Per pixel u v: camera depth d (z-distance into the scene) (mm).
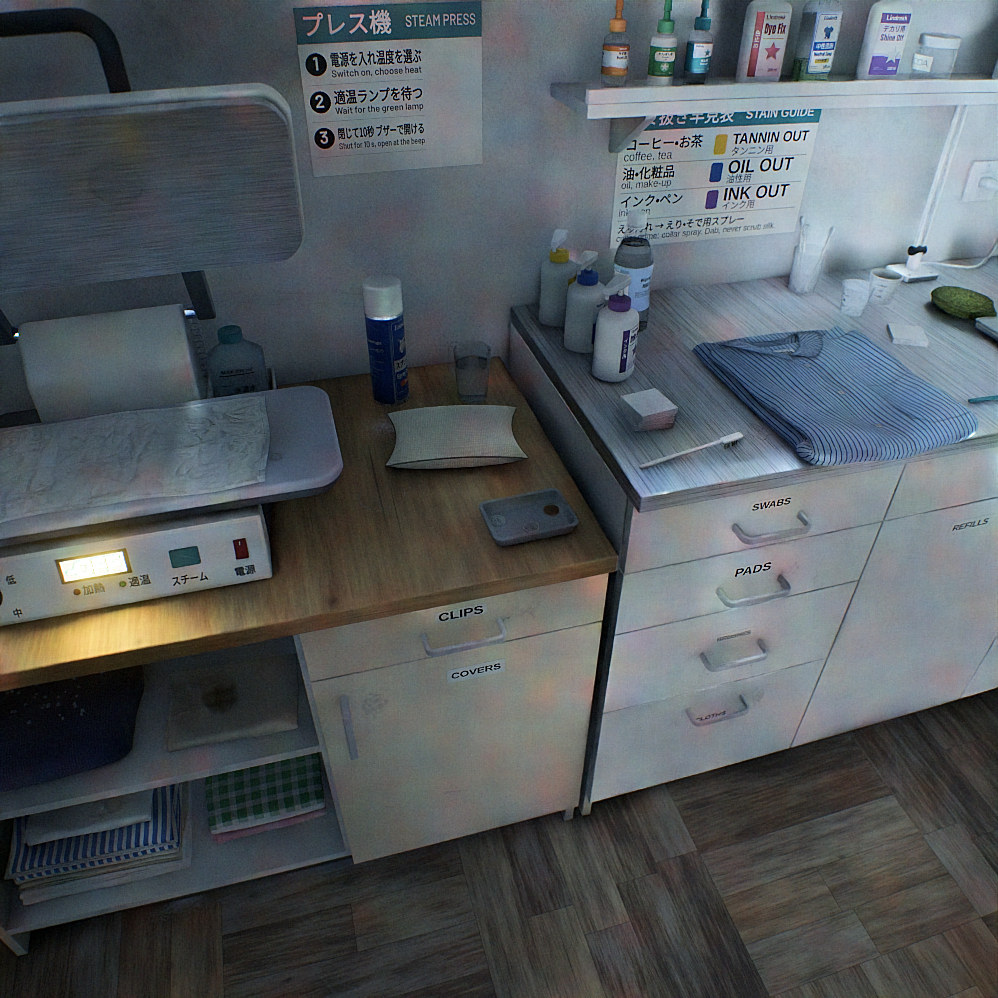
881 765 1674
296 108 1175
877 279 1466
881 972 1343
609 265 1485
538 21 1192
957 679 1649
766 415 1159
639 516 1069
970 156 1553
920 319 1446
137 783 1177
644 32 1243
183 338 1179
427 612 1068
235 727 1235
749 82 1238
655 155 1374
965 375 1280
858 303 1497
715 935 1398
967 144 1534
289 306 1361
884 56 1262
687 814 1587
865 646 1451
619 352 1212
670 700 1373
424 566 1058
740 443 1116
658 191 1417
